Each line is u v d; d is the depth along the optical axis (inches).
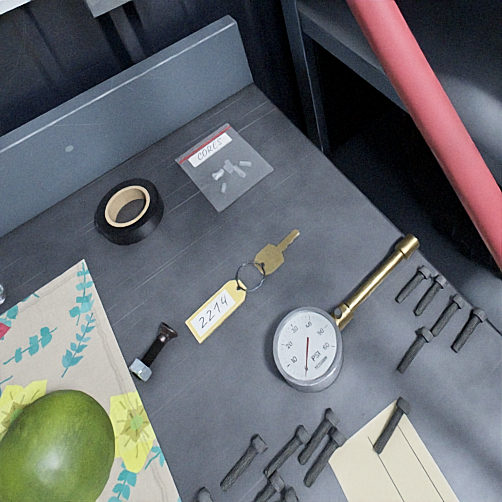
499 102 18.48
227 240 19.09
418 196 28.28
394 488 13.22
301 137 22.32
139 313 17.46
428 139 8.23
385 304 16.67
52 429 12.77
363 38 22.09
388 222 18.82
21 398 15.92
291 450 13.91
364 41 21.94
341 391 15.00
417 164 27.31
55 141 19.96
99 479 12.98
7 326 17.67
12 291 18.65
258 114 23.66
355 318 16.46
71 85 21.05
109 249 19.43
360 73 21.99
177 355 16.31
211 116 23.94
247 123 23.33
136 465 14.25
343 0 24.35
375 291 17.02
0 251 19.96
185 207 20.40
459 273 26.80
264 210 19.84
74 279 18.66
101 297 18.06
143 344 16.69
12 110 20.06
